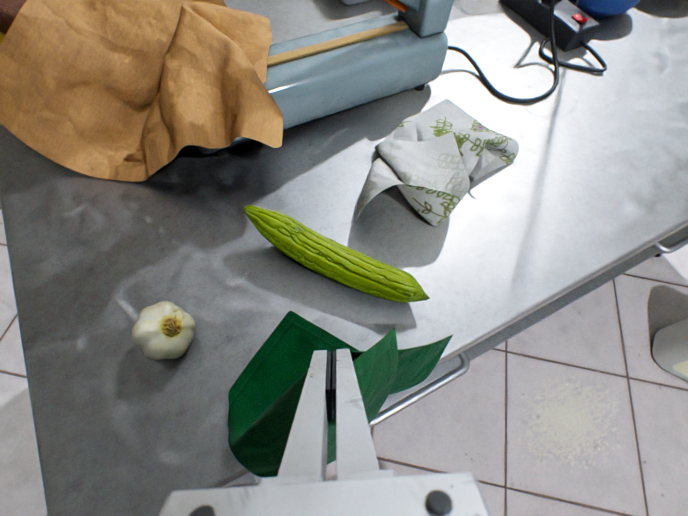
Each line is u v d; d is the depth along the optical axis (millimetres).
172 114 389
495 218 441
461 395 1183
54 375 335
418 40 474
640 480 1097
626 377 1237
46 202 419
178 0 416
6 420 1084
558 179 475
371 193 400
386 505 91
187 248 402
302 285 389
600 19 651
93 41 396
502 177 471
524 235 432
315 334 364
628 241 436
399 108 520
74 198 424
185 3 404
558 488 1077
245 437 289
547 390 1204
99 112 429
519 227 437
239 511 92
